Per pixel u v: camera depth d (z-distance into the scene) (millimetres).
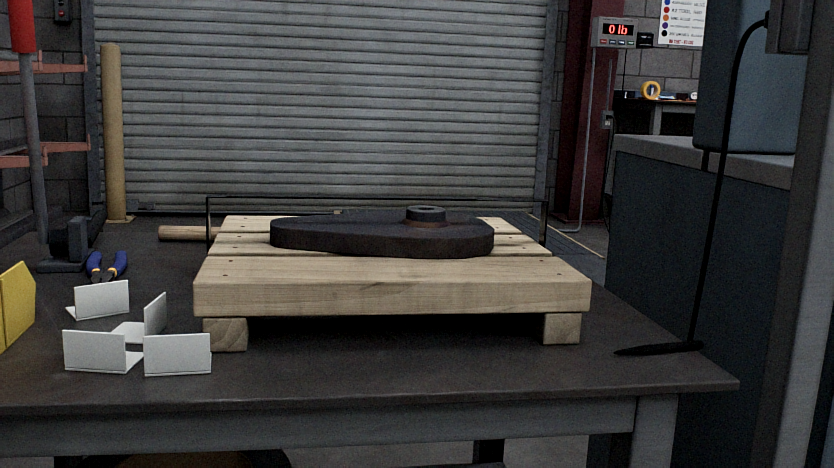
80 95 4461
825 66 651
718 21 982
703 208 1021
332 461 1705
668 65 5070
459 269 794
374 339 780
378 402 643
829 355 771
